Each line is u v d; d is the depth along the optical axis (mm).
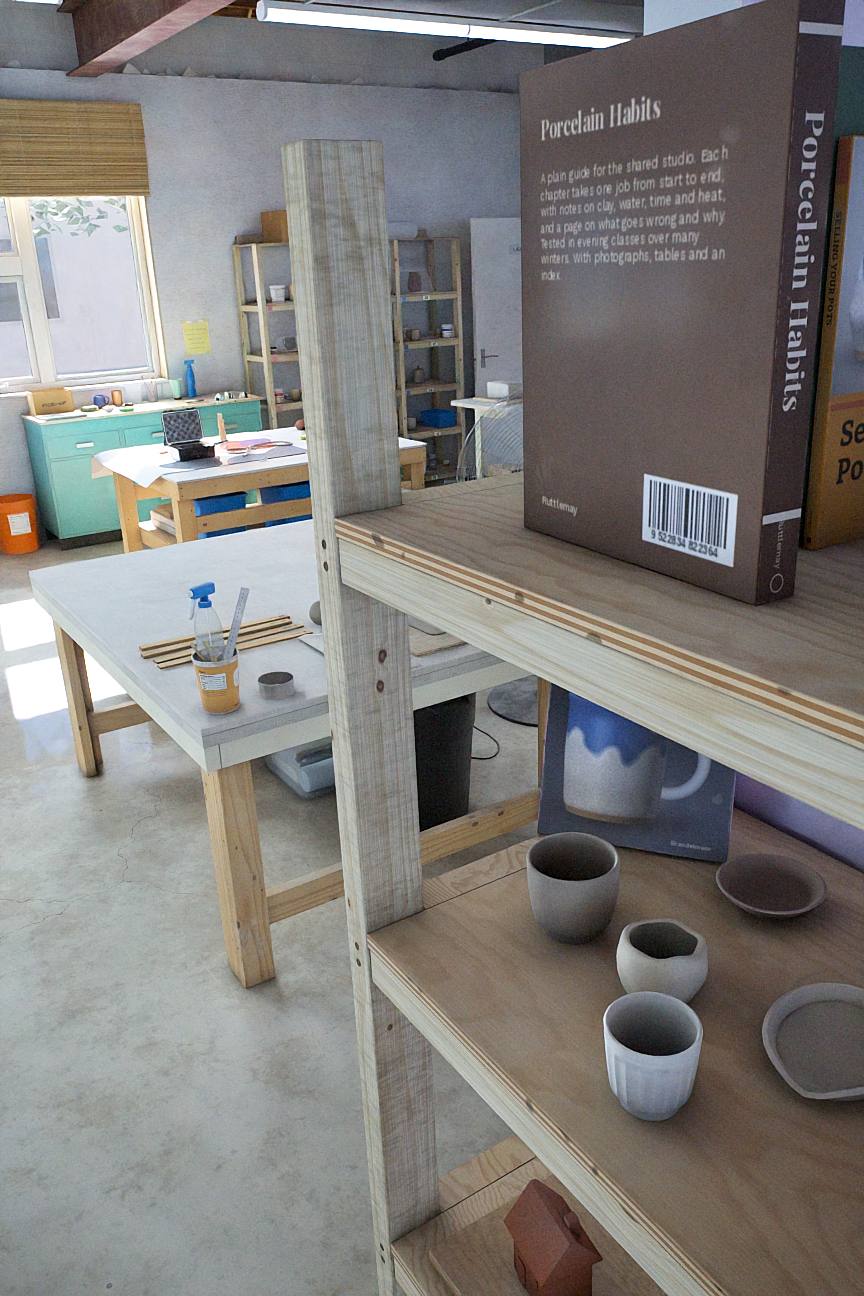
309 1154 2269
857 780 437
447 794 3391
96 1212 2152
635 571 627
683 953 842
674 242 551
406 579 721
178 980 2840
